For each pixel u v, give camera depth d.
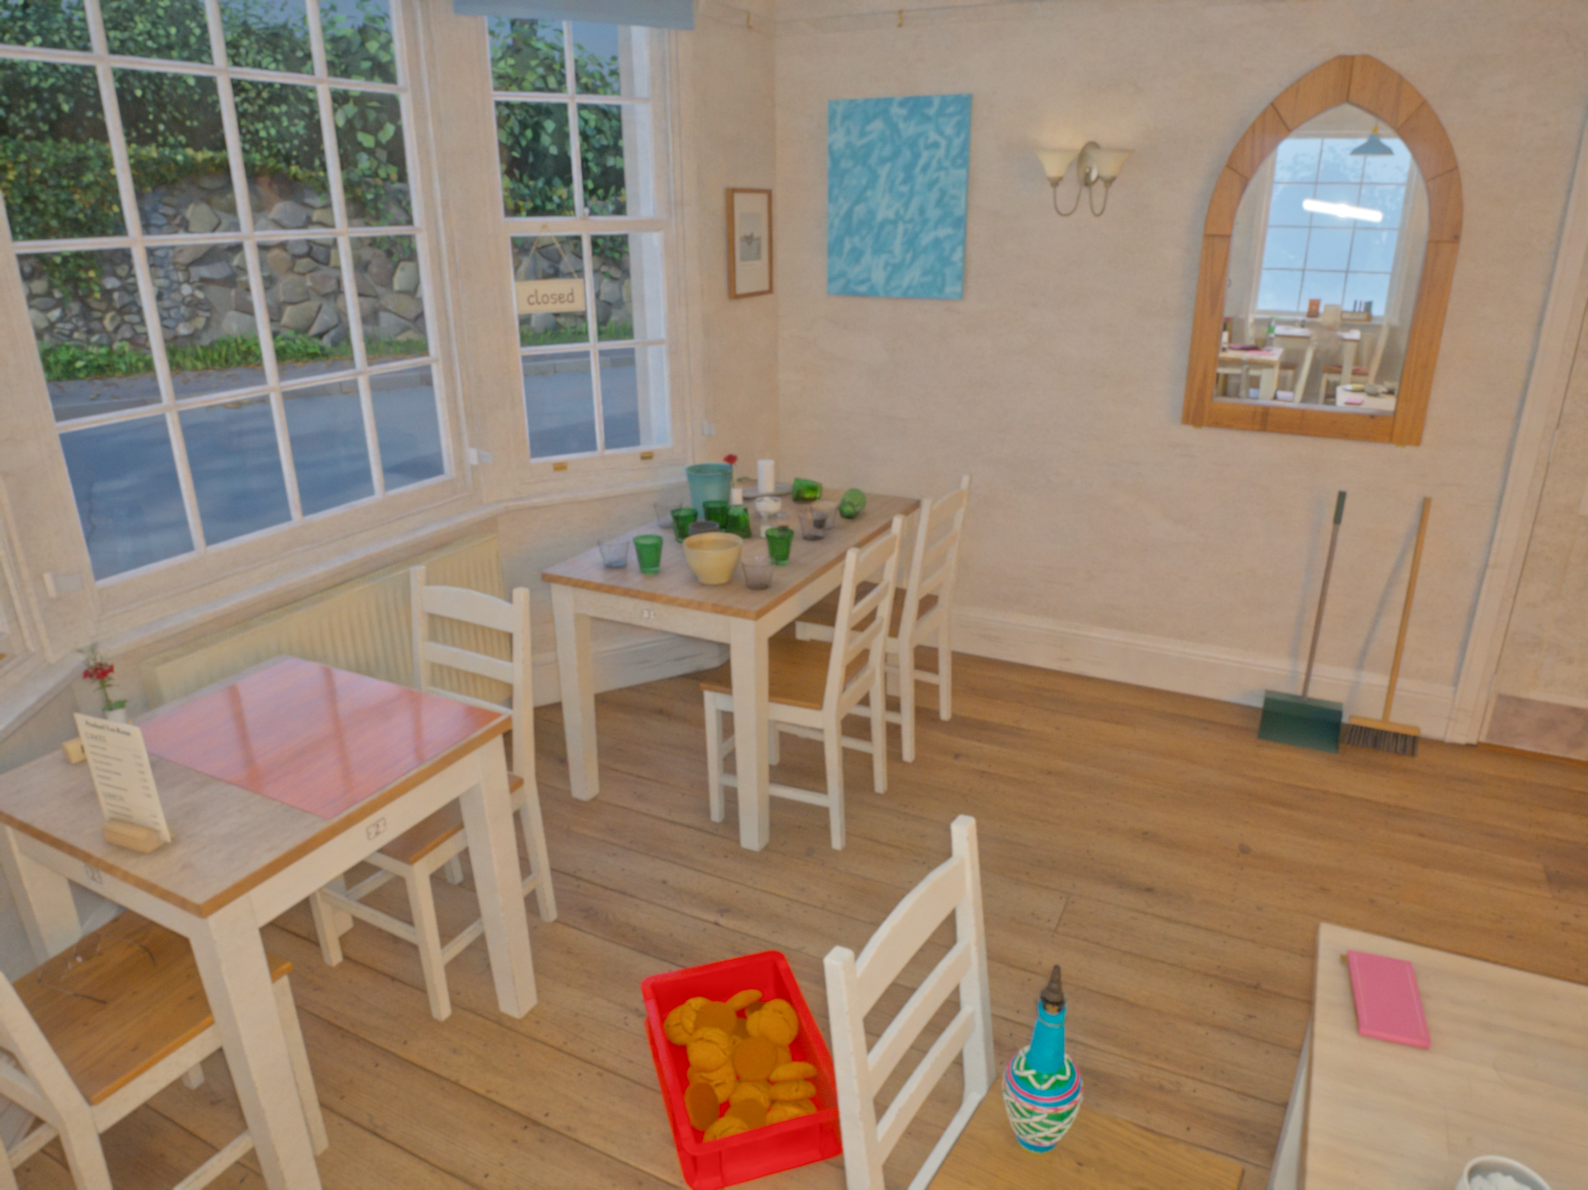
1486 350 3.096
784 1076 2.056
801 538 3.192
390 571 3.018
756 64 3.676
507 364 3.358
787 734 3.578
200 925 1.559
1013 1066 1.426
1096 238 3.498
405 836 2.193
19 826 1.717
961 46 3.484
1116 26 3.255
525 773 2.436
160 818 1.618
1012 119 3.490
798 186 3.908
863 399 4.080
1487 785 3.225
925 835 2.997
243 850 1.635
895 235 3.760
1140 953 2.511
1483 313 3.068
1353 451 3.358
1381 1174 1.069
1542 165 2.881
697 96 3.384
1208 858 2.880
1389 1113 1.144
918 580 3.157
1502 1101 1.154
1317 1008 1.303
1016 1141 1.465
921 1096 1.403
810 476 4.300
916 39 3.541
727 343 3.812
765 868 2.848
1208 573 3.702
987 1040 1.550
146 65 2.268
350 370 2.940
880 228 3.776
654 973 2.453
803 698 2.815
